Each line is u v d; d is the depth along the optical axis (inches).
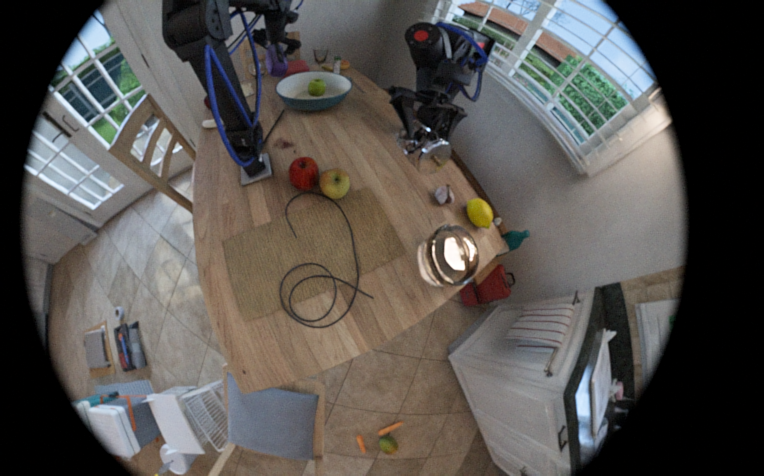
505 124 25.80
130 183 32.99
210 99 5.58
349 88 21.50
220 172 16.67
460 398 31.78
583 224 16.05
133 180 33.36
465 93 10.57
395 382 33.84
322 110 22.41
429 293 14.90
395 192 18.58
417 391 32.91
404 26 31.56
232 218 14.93
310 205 16.62
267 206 15.96
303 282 13.78
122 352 17.88
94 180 20.07
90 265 23.12
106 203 28.25
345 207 16.91
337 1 24.14
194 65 5.19
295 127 20.68
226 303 11.95
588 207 14.57
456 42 7.28
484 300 37.83
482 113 29.60
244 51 25.94
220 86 7.26
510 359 19.58
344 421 27.70
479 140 33.90
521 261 32.34
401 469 20.23
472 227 18.52
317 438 14.58
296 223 15.62
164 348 25.18
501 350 23.59
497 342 26.85
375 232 16.36
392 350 37.51
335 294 13.74
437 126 19.00
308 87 22.22
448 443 24.37
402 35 34.38
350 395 31.33
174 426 11.66
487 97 26.31
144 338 23.83
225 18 3.90
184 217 41.73
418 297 14.65
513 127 24.42
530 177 25.21
